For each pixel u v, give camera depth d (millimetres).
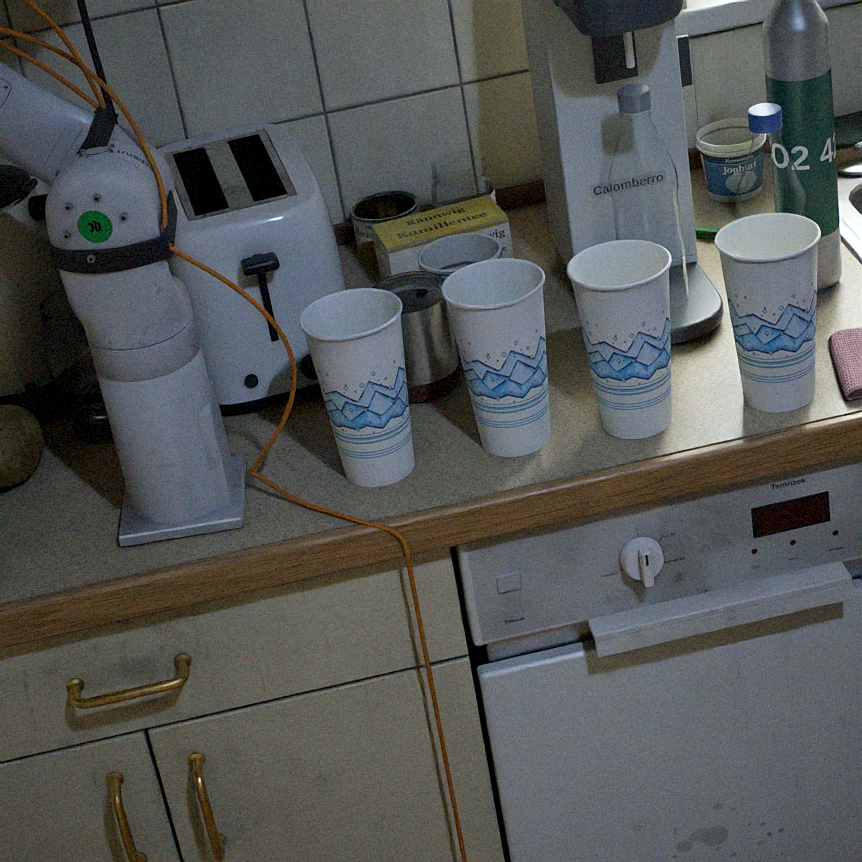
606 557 1818
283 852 1921
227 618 1787
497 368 1757
